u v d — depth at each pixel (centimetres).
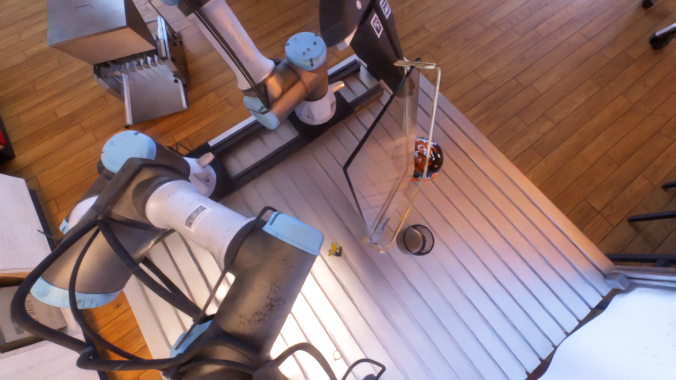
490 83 163.9
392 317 55.7
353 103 68.7
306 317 55.8
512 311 55.9
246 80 43.0
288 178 66.7
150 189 25.1
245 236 20.9
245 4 185.7
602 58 169.6
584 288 57.2
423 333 55.8
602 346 47.9
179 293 22.7
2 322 94.2
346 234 61.1
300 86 48.8
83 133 154.5
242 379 16.8
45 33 178.5
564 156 148.4
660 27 177.5
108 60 138.7
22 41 176.4
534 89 162.4
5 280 105.1
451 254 60.8
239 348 17.2
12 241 111.1
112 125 156.0
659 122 154.9
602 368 44.5
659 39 168.0
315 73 50.0
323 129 65.6
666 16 180.6
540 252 59.8
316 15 182.1
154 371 117.1
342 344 54.2
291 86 47.1
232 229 22.0
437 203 63.3
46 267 18.9
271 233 20.5
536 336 54.4
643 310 49.9
